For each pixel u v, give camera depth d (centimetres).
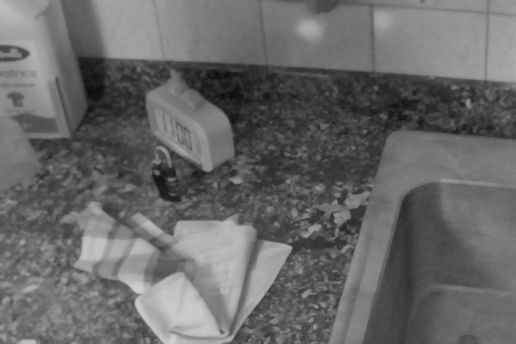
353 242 122.1
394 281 125.5
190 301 112.5
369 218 124.3
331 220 125.0
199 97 128.1
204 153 128.9
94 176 133.0
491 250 135.2
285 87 140.6
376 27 133.3
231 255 118.9
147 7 136.9
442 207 132.0
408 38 133.7
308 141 136.1
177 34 139.3
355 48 136.2
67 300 117.3
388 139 135.2
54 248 123.6
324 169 131.8
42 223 126.9
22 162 91.9
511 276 137.5
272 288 117.3
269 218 125.7
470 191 129.5
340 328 112.1
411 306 137.9
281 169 132.2
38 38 127.4
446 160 131.9
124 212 127.6
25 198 130.6
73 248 123.4
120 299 117.0
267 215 126.1
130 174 132.9
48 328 114.3
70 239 124.6
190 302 112.4
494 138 134.5
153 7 136.8
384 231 122.9
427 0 129.0
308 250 121.4
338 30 134.6
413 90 137.3
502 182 128.4
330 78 138.2
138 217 126.7
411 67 136.8
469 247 135.6
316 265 119.6
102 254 121.6
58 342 112.8
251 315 114.5
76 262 121.0
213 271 117.9
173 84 128.3
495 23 129.6
